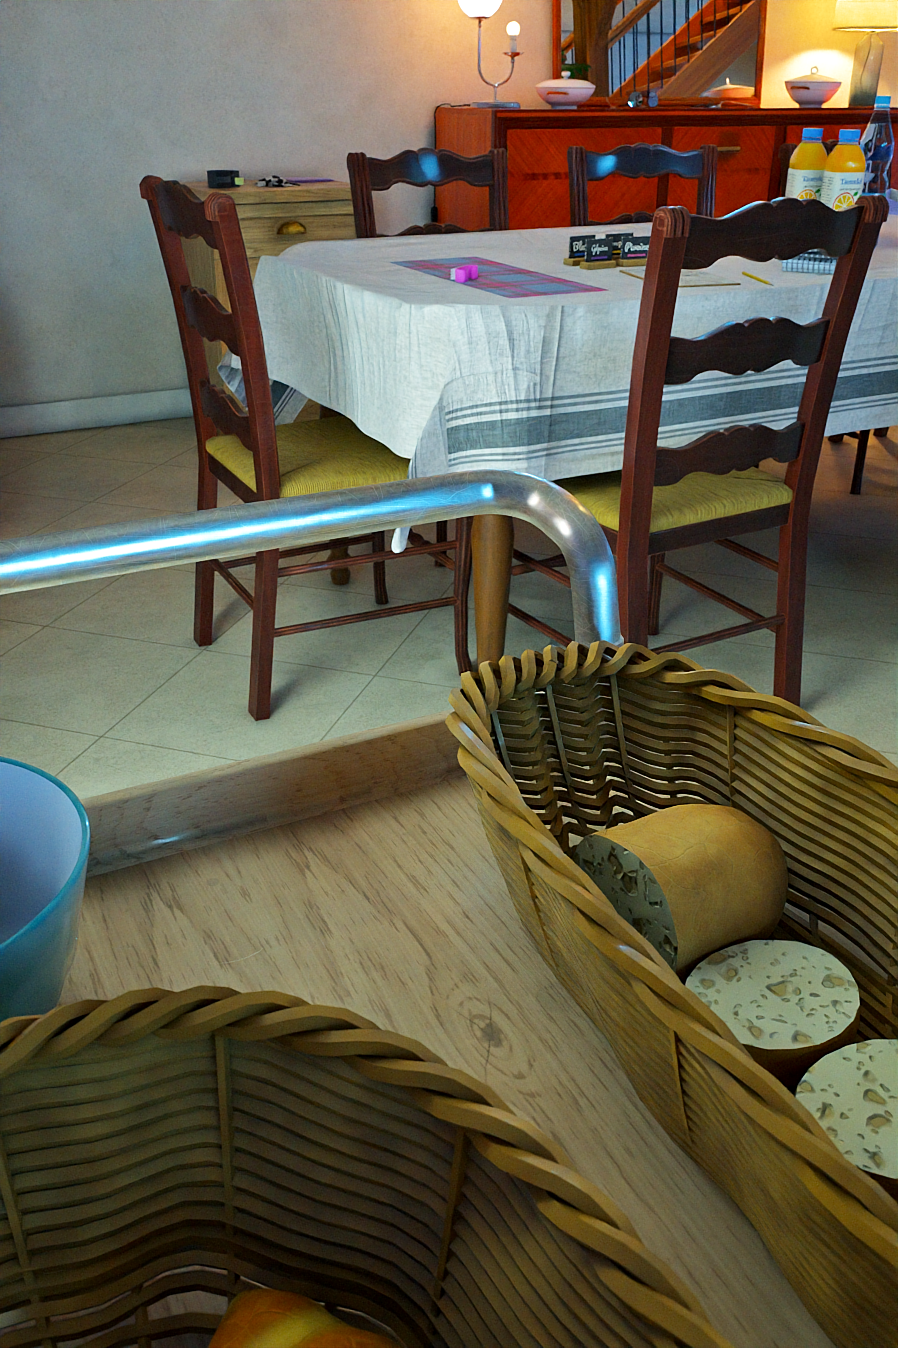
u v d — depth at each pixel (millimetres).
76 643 2598
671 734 477
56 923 331
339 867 472
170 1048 288
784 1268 295
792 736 437
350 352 2200
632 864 394
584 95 4196
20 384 4046
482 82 4367
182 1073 290
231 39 3917
